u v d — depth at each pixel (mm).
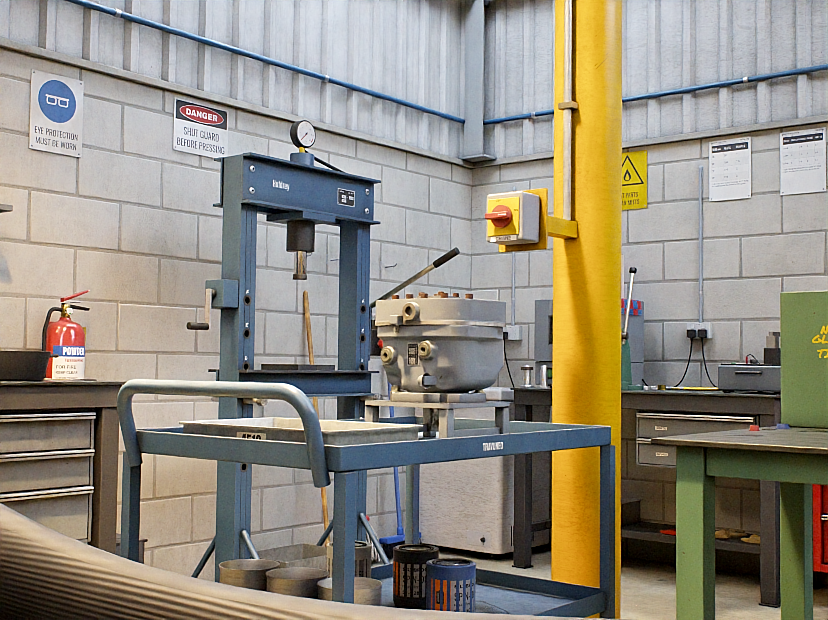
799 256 4955
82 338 3951
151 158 4415
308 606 177
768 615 4203
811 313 2663
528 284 5890
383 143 5517
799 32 4987
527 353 5872
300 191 4084
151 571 206
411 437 1870
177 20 4540
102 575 208
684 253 5316
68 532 3256
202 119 4620
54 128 4060
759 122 5087
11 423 3118
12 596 218
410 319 2147
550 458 5747
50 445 3215
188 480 4524
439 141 5941
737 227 5150
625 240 5526
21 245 3949
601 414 2600
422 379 2114
